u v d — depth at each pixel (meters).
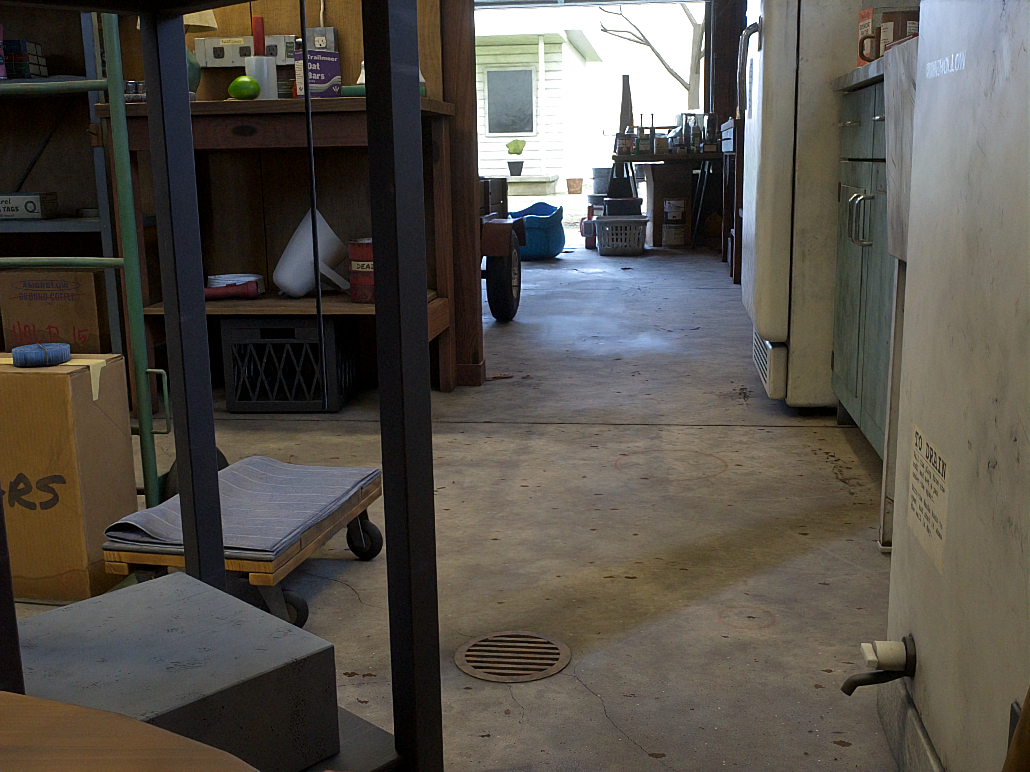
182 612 1.004
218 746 0.862
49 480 1.815
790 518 2.220
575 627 1.726
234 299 3.306
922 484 1.195
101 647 0.934
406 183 0.850
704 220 9.905
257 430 3.029
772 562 1.984
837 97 2.859
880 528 2.033
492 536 2.147
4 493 1.834
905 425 1.284
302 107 2.932
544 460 2.677
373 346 3.570
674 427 2.977
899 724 1.303
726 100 10.643
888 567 1.950
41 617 0.998
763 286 2.988
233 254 3.568
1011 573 0.890
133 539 1.684
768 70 2.876
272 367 3.629
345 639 1.698
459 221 3.468
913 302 1.249
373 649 1.661
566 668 1.588
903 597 1.287
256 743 0.888
